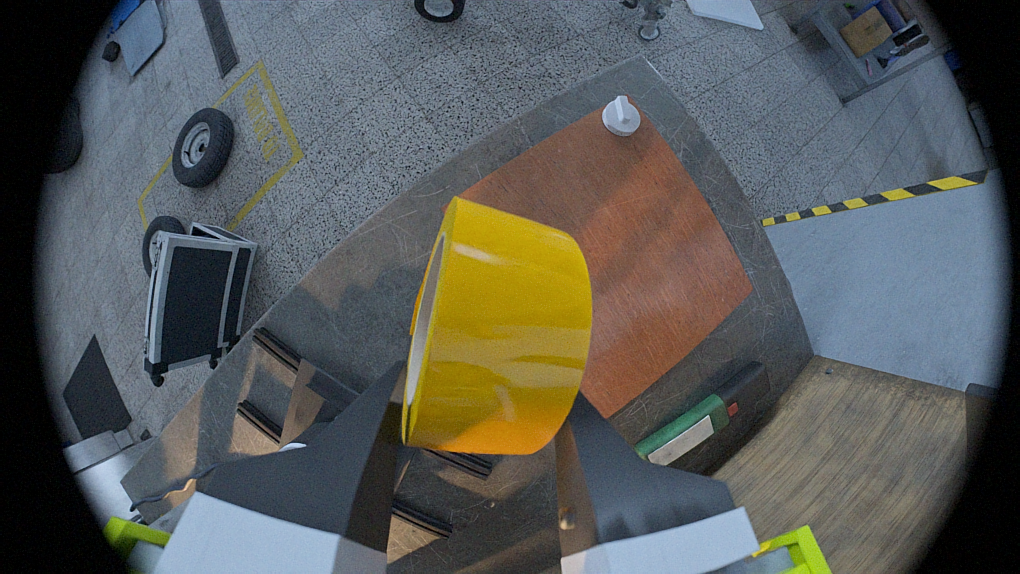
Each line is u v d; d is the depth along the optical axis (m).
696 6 1.246
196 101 1.148
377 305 0.352
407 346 0.353
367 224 0.351
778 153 1.300
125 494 0.541
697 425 0.338
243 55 1.163
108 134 1.095
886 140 1.366
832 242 0.602
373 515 0.057
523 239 0.087
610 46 1.256
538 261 0.083
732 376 0.372
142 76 1.109
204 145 1.099
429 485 0.354
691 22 1.279
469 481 0.356
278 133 1.185
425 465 0.354
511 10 1.235
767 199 1.294
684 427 0.340
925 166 1.401
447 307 0.068
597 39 1.254
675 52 1.272
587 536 0.053
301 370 0.321
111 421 1.098
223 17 1.146
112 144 1.100
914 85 1.409
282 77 1.181
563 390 0.078
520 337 0.073
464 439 0.076
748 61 1.296
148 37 1.061
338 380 0.328
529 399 0.075
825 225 0.689
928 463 0.137
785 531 0.203
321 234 1.202
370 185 1.211
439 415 0.069
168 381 1.144
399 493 0.352
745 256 0.372
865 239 0.493
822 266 0.572
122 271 1.120
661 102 0.367
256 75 1.171
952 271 0.249
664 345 0.366
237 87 1.165
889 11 1.007
